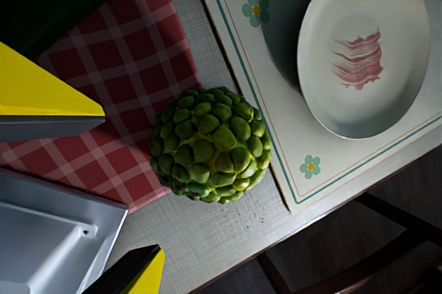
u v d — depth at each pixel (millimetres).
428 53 246
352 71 238
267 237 262
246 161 114
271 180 249
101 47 180
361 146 270
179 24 192
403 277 1543
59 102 52
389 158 292
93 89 184
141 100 196
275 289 456
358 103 249
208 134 122
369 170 286
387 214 560
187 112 134
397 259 456
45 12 136
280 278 465
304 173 254
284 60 222
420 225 488
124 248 217
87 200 188
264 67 218
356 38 233
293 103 234
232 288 1160
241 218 247
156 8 185
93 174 197
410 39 246
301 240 1227
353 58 237
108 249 200
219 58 208
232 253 253
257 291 1210
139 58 189
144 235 220
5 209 166
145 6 183
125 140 199
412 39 246
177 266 237
